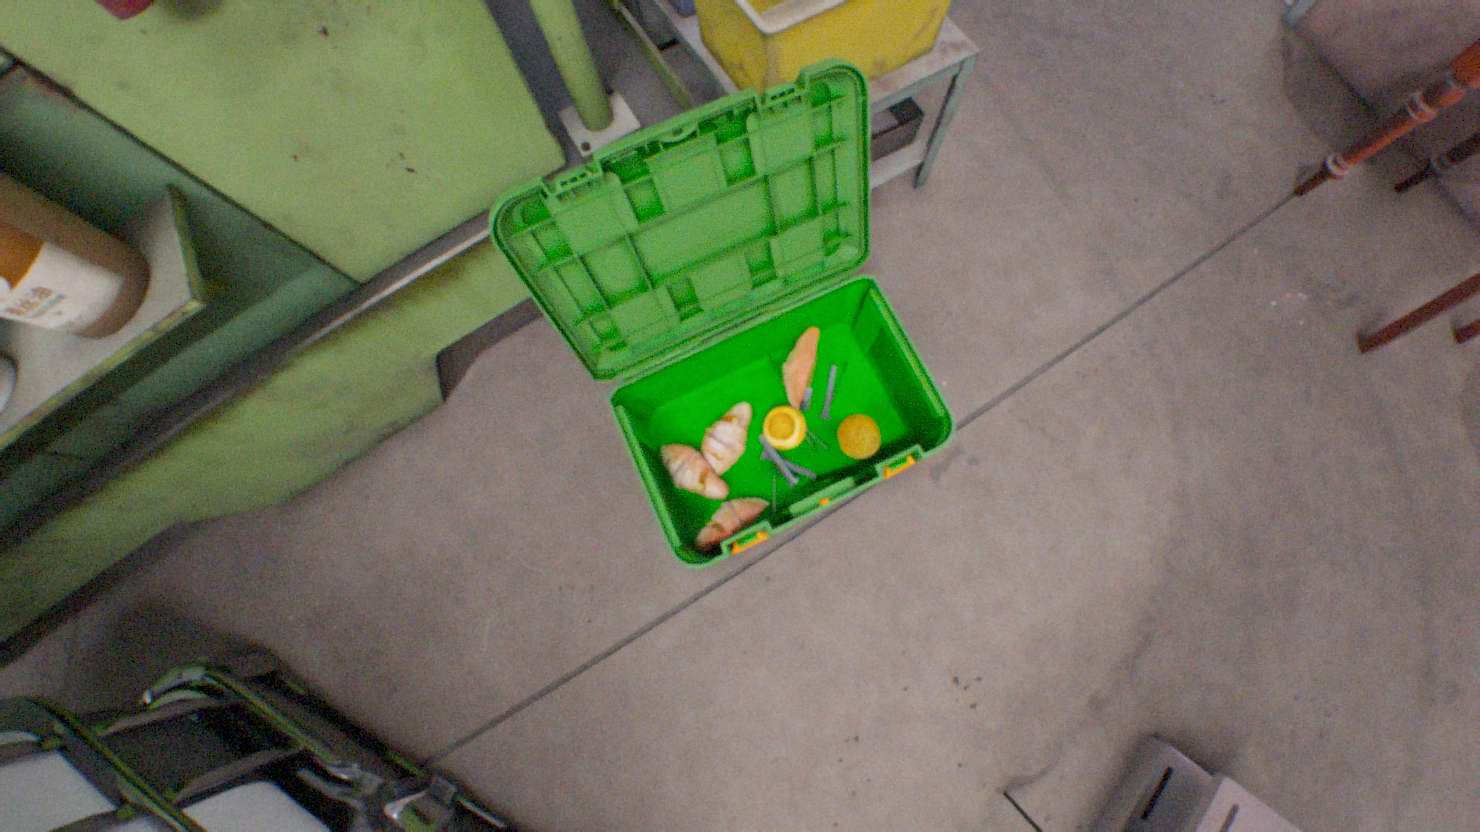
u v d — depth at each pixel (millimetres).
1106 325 926
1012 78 1049
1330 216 973
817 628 811
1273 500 843
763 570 832
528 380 908
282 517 858
